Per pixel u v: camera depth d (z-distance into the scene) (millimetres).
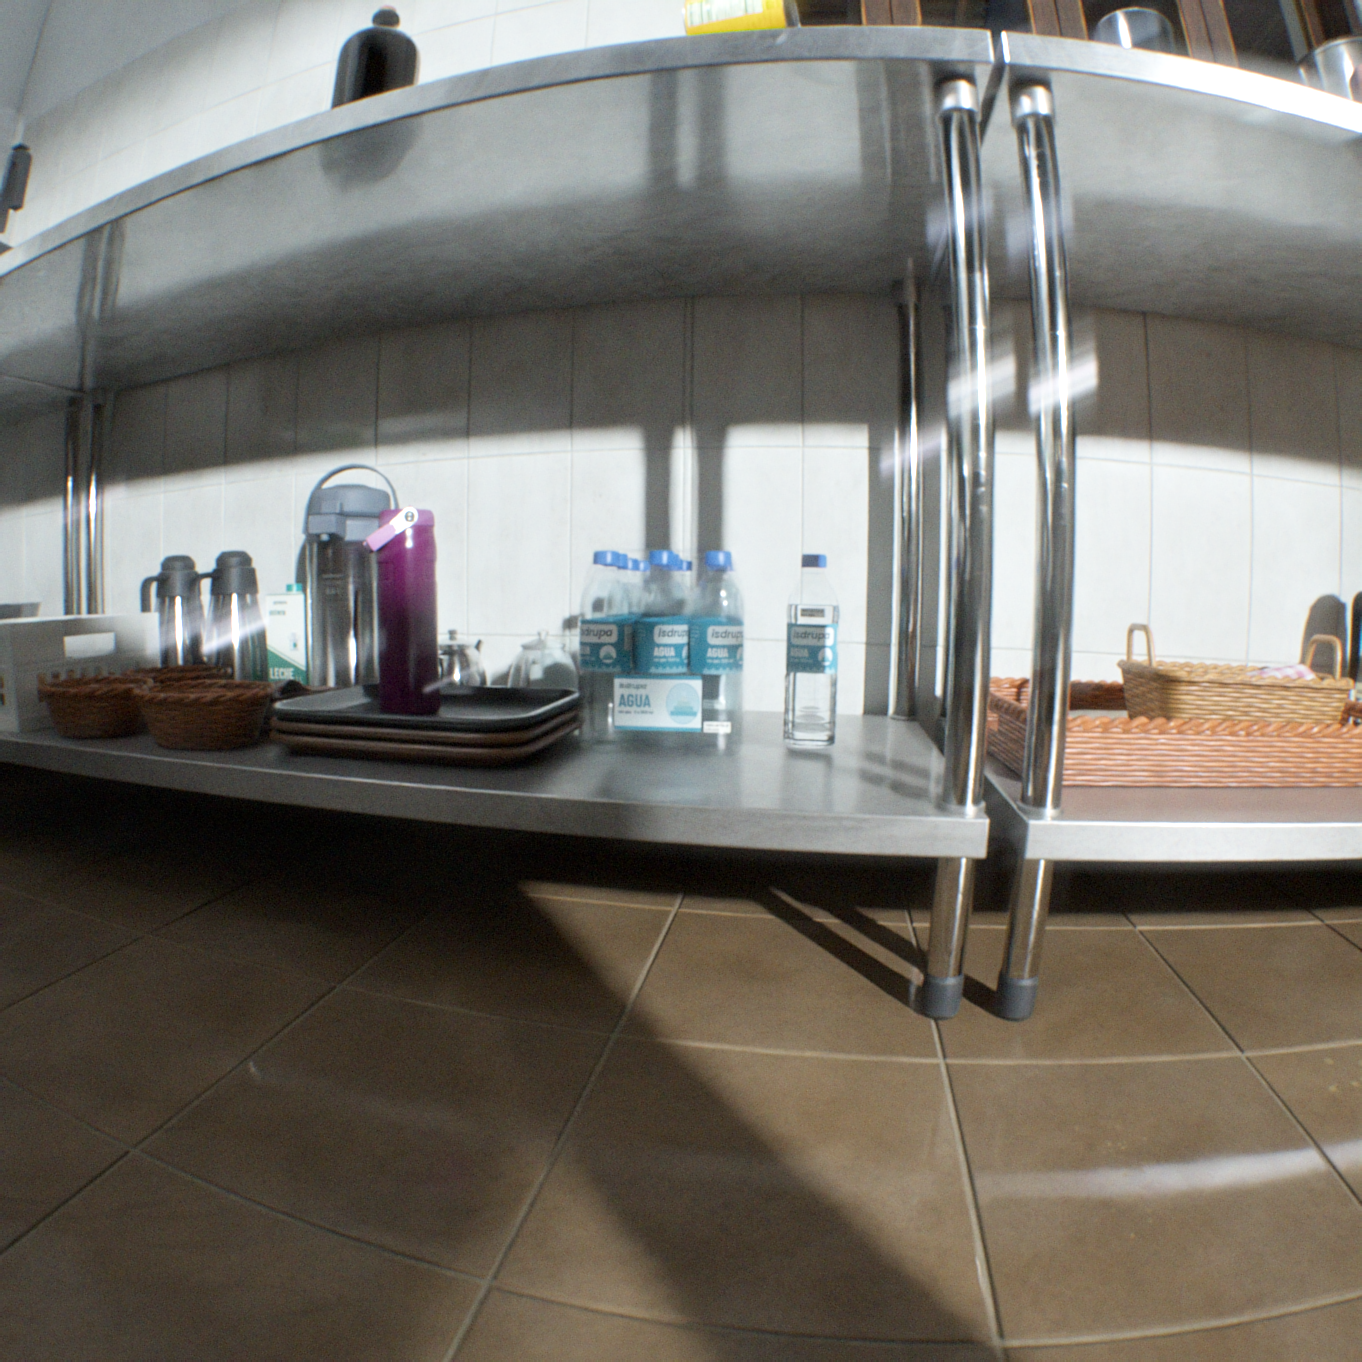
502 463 1322
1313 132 493
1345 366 1001
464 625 1372
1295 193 608
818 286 1131
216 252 889
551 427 1298
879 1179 475
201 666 1194
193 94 1364
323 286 1069
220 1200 411
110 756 830
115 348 1187
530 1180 476
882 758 888
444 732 800
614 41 1181
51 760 859
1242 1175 414
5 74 1390
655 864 1131
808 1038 666
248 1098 527
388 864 1090
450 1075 594
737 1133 533
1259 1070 532
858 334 1179
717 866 1125
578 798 708
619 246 1002
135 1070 532
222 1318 318
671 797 713
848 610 1240
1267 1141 441
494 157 746
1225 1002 652
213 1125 486
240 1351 300
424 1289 370
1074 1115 521
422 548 916
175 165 1392
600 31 1183
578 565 1318
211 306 1080
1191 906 900
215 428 1437
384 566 910
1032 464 1151
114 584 1543
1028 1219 419
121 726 920
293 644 1286
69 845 1047
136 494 1501
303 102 1312
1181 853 605
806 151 735
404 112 647
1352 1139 413
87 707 881
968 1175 473
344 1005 691
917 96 610
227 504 1450
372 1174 465
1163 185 679
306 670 1290
